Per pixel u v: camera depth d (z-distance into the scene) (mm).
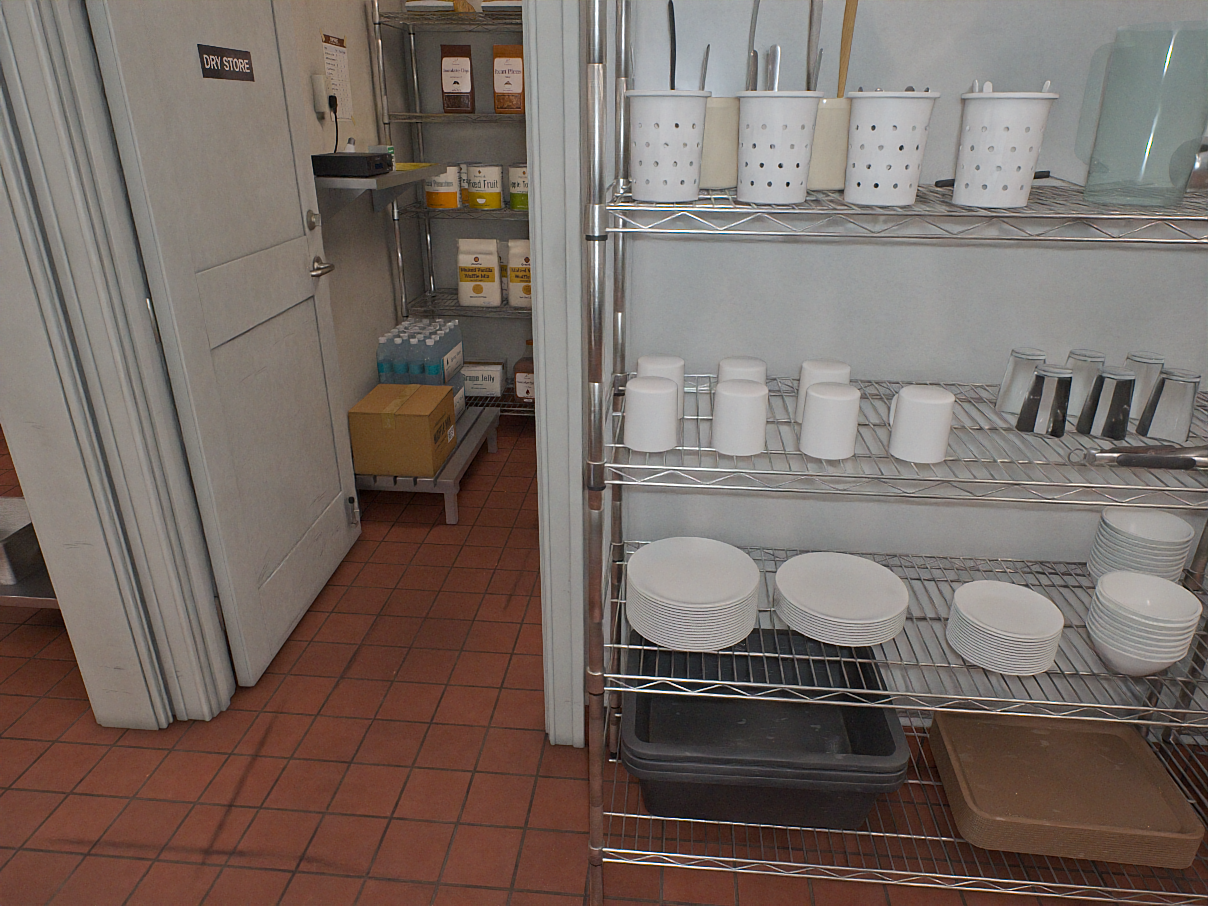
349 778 1887
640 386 1186
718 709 1755
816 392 1167
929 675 1832
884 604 1414
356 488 3025
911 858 1696
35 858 1679
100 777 1883
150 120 1654
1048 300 1478
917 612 1768
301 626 2440
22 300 1587
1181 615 1299
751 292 1519
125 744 1982
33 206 1543
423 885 1628
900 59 1342
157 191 1684
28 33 1429
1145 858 1428
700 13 1340
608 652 1883
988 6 1301
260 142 2134
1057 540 1670
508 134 3693
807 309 1522
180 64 1766
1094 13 1293
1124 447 1175
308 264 2435
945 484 1641
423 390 3116
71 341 1680
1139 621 1257
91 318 1639
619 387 1499
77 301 1622
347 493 2806
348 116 3017
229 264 1979
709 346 1567
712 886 1631
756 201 1058
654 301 1541
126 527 1831
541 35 1360
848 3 1248
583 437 1668
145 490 1794
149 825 1758
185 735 2012
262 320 2156
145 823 1763
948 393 1168
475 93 3635
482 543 2917
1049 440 1585
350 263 3093
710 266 1506
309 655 2311
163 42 1703
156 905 1582
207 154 1883
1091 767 1572
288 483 2358
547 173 1449
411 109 3685
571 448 1656
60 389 1660
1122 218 970
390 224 3501
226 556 2004
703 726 1706
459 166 3428
